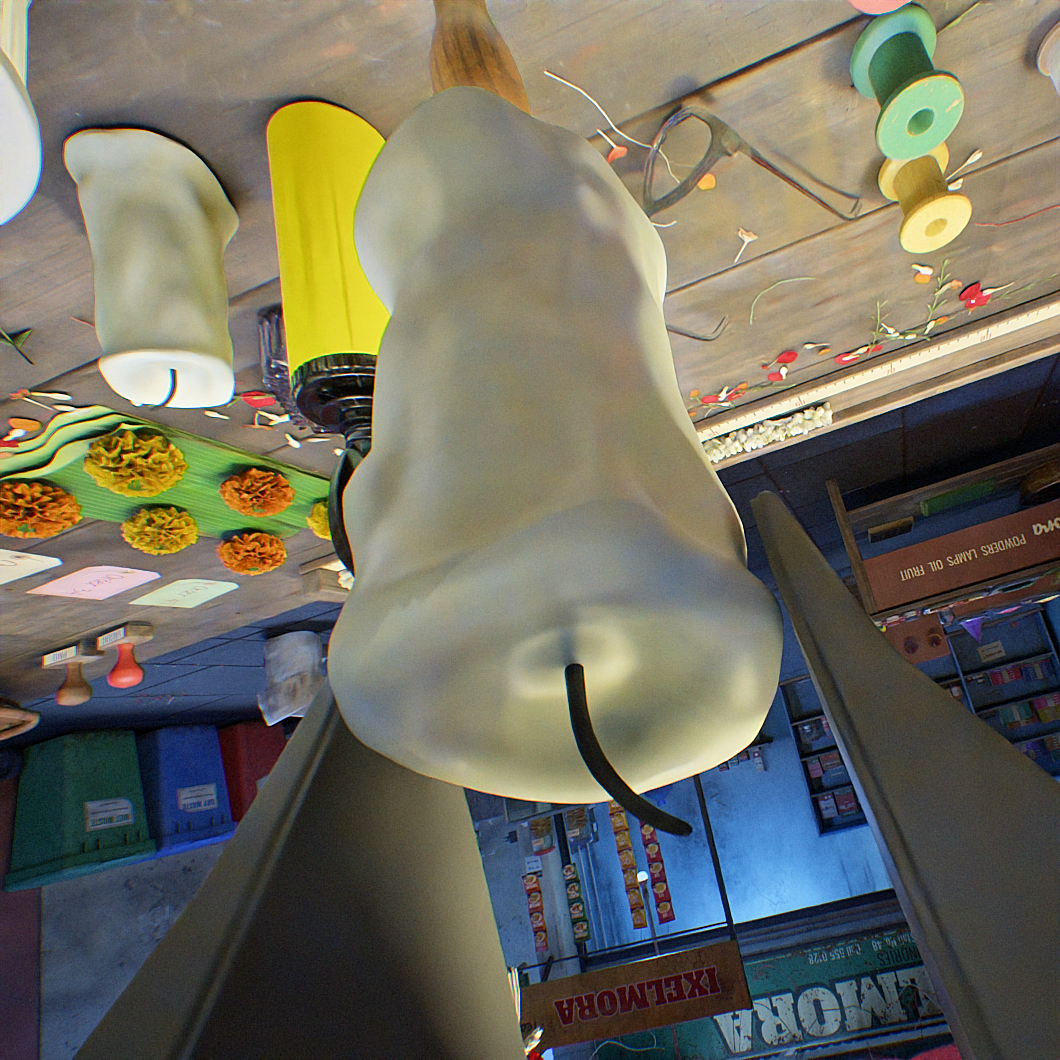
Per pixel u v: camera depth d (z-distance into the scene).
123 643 0.783
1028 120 0.409
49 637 0.763
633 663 0.071
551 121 0.327
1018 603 3.040
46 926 3.805
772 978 3.989
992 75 0.370
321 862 0.057
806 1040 3.883
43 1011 3.686
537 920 3.019
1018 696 5.202
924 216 0.395
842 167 0.405
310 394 0.259
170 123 0.282
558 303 0.080
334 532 0.255
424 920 0.067
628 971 2.872
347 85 0.287
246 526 0.627
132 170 0.278
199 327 0.274
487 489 0.055
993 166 0.440
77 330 0.370
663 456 0.066
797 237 0.454
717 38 0.310
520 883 5.829
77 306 0.356
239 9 0.251
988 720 5.217
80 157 0.276
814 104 0.357
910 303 0.572
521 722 0.071
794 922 4.203
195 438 0.484
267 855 0.053
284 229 0.271
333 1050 0.053
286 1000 0.050
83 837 3.668
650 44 0.304
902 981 3.829
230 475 0.538
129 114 0.275
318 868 0.056
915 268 0.520
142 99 0.271
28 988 3.657
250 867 0.052
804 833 5.374
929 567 2.961
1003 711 5.006
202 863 4.683
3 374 0.386
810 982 3.938
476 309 0.074
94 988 3.922
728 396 0.638
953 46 0.346
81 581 0.650
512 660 0.065
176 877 4.503
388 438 0.066
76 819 3.668
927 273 0.527
